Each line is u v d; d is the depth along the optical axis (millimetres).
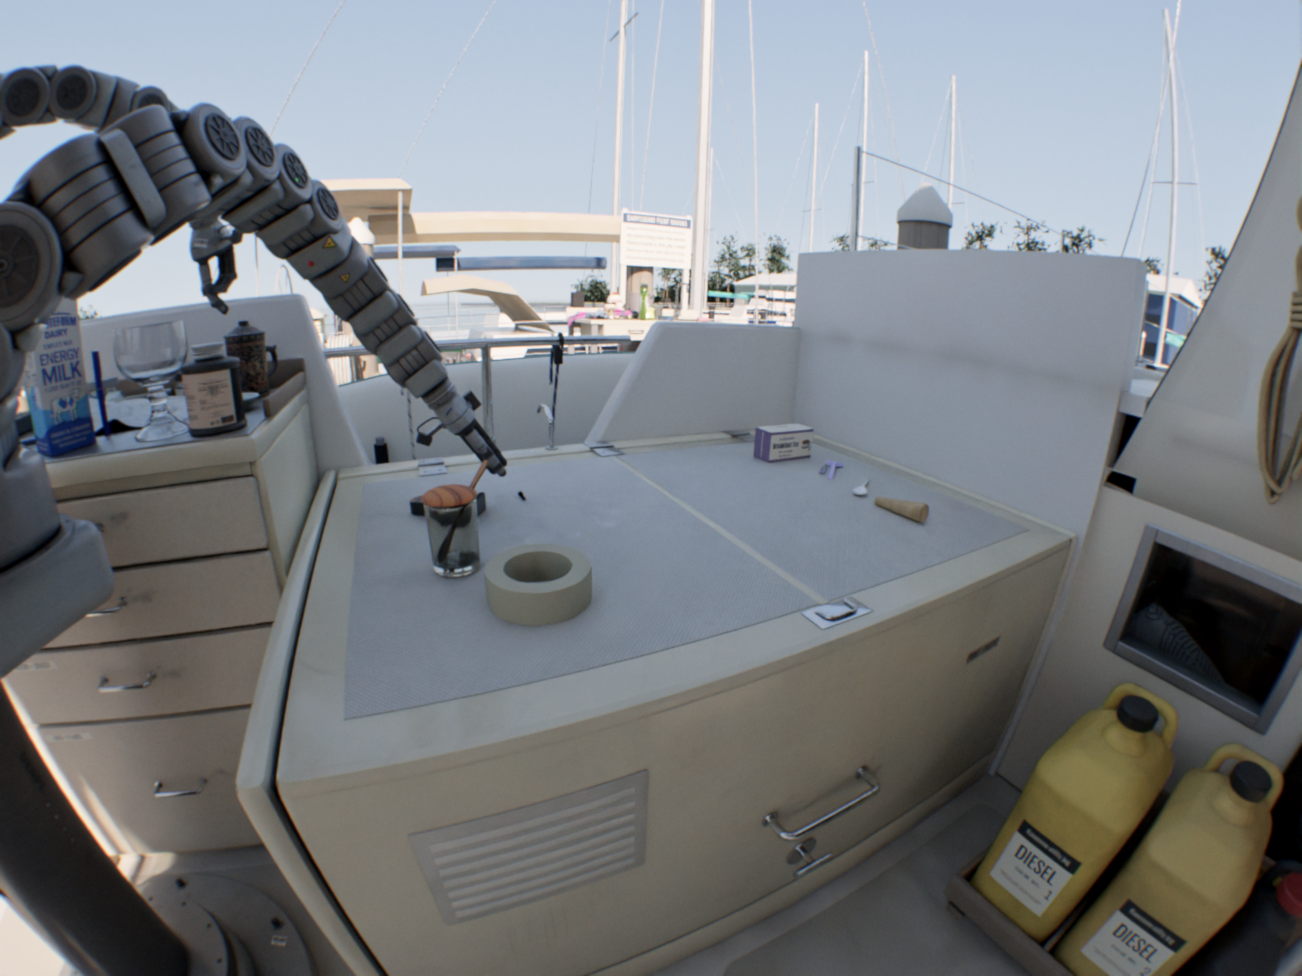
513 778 459
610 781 514
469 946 509
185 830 706
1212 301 646
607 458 1276
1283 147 454
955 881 787
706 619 644
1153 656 803
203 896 653
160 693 644
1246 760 477
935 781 949
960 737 928
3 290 209
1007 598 820
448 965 506
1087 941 550
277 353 1013
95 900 350
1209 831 455
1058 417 946
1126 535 850
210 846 737
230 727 716
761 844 702
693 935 726
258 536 674
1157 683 787
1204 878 416
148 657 625
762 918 813
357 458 1163
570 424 1878
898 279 1266
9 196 198
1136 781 579
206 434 620
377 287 716
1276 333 552
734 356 1546
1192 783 561
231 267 785
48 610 277
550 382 1395
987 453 1111
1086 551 931
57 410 511
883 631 654
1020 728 1078
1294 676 537
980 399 1110
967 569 778
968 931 751
